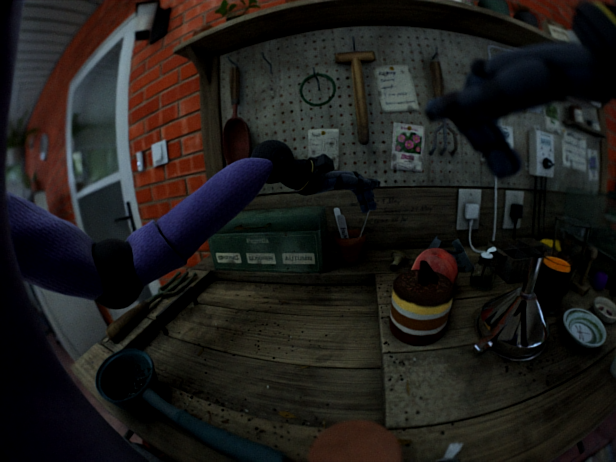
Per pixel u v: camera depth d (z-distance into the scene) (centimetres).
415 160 50.6
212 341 32.7
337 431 12.8
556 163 40.7
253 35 41.9
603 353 9.4
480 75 9.2
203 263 58.1
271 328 36.3
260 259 50.0
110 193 77.2
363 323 35.8
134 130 63.9
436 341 25.5
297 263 48.7
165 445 11.7
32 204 8.8
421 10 30.7
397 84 45.1
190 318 38.6
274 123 56.9
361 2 30.9
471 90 9.2
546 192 43.7
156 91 57.6
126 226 80.9
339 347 31.0
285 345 32.2
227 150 54.7
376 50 42.9
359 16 36.8
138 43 50.8
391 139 50.2
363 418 19.2
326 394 23.1
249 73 49.4
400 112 50.7
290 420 19.5
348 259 50.4
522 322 18.8
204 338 33.3
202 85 50.9
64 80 59.4
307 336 34.0
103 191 78.0
